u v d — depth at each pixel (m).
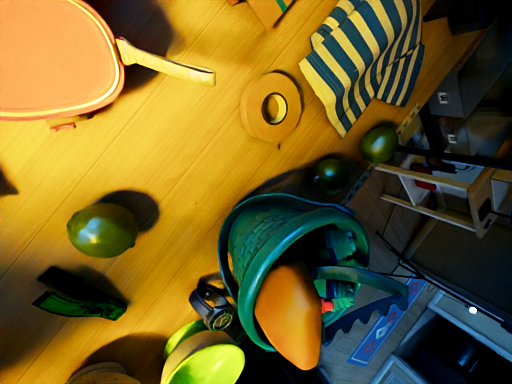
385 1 0.317
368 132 0.468
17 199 0.251
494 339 3.025
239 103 0.328
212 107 0.313
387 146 0.417
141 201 0.310
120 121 0.270
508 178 1.205
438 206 2.688
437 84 0.520
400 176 1.611
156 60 0.194
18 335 0.295
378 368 3.567
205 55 0.289
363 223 2.112
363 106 0.431
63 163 0.259
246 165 0.365
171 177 0.318
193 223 0.356
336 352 2.722
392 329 3.287
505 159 1.257
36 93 0.197
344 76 0.340
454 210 2.573
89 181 0.276
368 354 3.182
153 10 0.251
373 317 2.875
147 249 0.336
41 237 0.272
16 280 0.275
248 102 0.314
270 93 0.324
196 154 0.324
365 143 0.436
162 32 0.261
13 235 0.259
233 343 0.395
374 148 0.424
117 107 0.265
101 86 0.215
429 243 2.563
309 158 0.420
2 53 0.169
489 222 1.454
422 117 1.191
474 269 2.215
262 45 0.316
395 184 2.141
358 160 0.482
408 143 2.027
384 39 0.335
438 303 3.564
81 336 0.333
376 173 1.958
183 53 0.277
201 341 0.372
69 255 0.292
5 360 0.298
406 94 0.464
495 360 5.647
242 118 0.332
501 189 1.374
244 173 0.368
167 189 0.321
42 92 0.198
